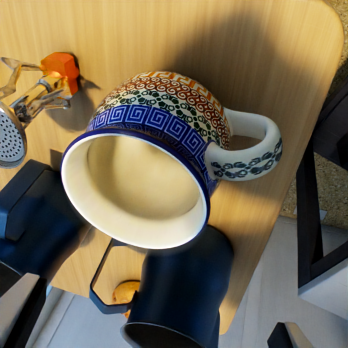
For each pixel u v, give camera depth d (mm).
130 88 177
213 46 203
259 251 316
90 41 223
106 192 211
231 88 217
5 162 191
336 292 470
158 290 259
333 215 1218
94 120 176
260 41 193
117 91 182
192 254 278
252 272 341
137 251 374
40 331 900
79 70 241
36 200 287
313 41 184
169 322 237
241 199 279
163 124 160
